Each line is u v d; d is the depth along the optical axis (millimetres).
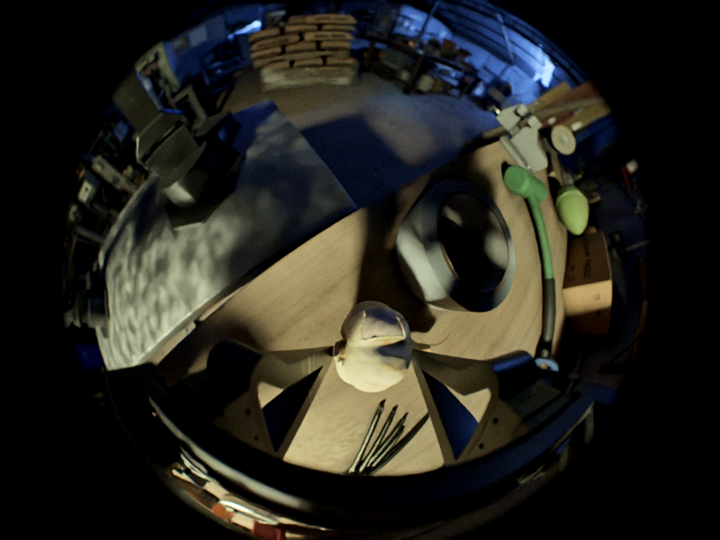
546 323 151
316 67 1256
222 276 218
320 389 113
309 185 269
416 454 104
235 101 1268
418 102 1697
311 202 263
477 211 132
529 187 164
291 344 118
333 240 139
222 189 234
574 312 166
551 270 157
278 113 299
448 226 161
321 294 130
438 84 1759
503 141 240
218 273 217
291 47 824
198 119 920
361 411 113
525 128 184
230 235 232
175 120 91
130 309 146
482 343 142
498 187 198
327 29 649
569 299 181
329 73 1363
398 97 1642
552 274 156
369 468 89
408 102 1644
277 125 290
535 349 156
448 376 53
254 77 1457
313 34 690
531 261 183
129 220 176
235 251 229
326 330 125
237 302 117
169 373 82
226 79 1421
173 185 151
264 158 267
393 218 152
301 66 1150
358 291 134
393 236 148
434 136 1518
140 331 147
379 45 2917
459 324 142
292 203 258
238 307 116
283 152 276
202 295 205
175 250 206
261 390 104
